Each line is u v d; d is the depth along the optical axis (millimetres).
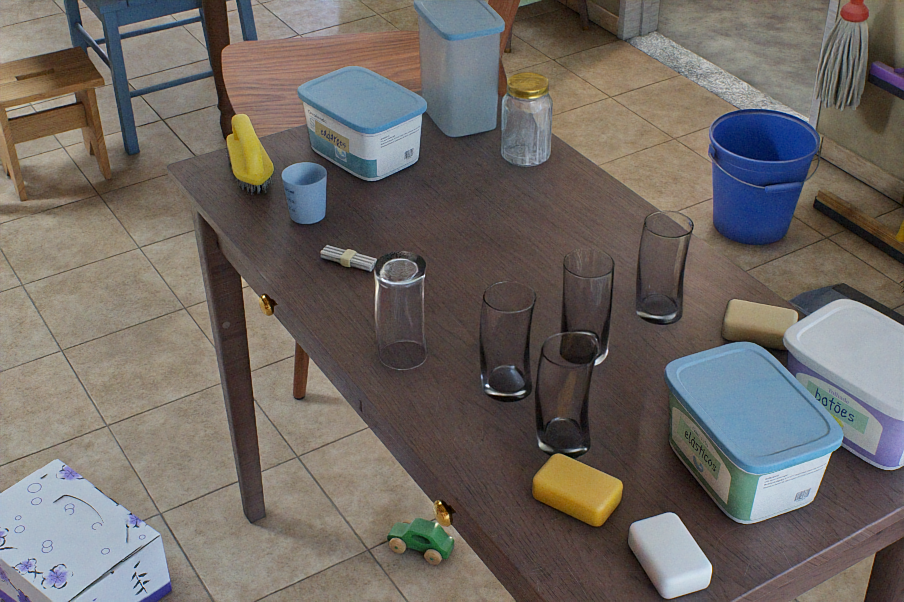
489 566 1538
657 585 1336
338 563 2406
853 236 3262
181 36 4231
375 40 2905
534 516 1432
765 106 3815
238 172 1955
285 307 1759
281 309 1902
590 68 4023
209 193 1980
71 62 3414
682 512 1435
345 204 1952
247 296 3077
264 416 2733
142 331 2971
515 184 1994
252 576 2379
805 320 1544
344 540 2448
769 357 1488
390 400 1590
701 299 1752
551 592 1345
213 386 2816
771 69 4009
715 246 3231
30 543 2251
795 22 4282
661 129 3711
